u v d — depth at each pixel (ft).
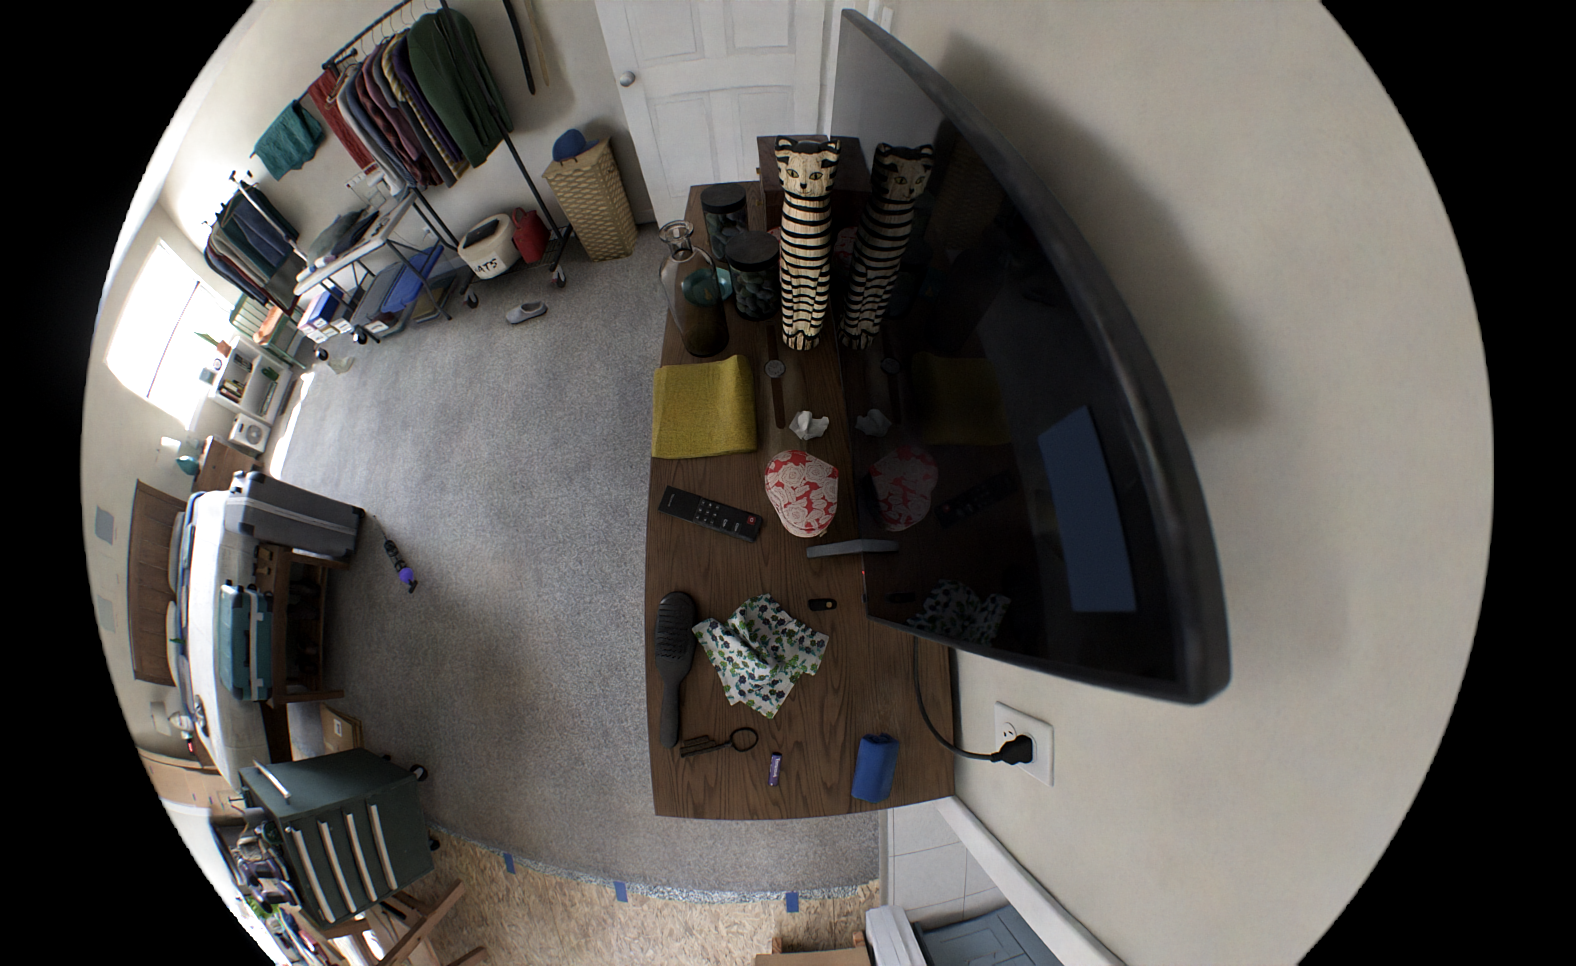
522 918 2.464
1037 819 0.832
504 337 5.532
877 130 0.874
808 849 3.193
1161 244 0.498
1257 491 0.366
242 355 3.917
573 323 5.579
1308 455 0.264
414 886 2.252
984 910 2.719
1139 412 0.272
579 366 5.278
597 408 5.027
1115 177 0.556
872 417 1.309
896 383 1.017
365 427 4.966
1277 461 0.325
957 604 0.681
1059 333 0.370
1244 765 0.273
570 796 3.300
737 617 1.581
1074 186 0.694
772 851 3.181
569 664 3.880
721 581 1.716
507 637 3.938
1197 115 0.289
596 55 3.299
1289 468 0.301
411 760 3.156
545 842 3.021
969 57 0.908
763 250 1.792
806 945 2.650
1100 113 0.516
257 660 1.815
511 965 1.993
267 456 4.742
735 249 1.796
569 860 2.962
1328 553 0.219
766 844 3.214
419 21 1.328
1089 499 0.340
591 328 5.530
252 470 4.593
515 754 3.422
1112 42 0.370
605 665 3.902
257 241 2.295
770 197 2.085
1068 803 0.721
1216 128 0.265
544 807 3.207
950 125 0.501
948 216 0.591
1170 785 0.424
